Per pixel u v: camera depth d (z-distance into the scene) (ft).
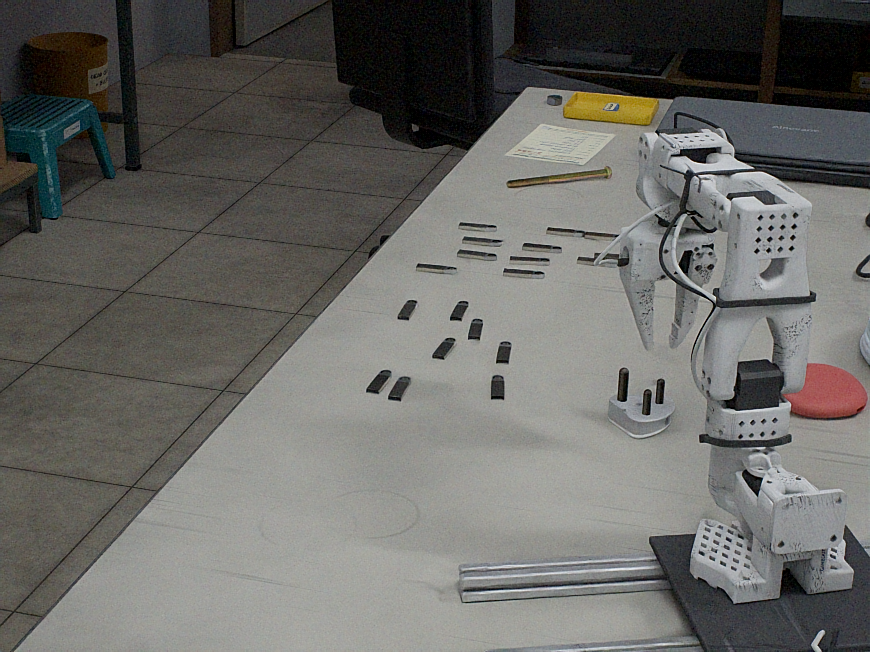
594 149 6.911
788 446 4.450
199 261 12.418
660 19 16.618
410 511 4.091
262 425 4.511
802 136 6.783
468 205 6.230
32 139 13.064
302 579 3.795
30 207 12.825
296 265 12.377
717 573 3.614
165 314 11.470
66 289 11.860
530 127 7.200
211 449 4.376
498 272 5.597
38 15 15.382
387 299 5.359
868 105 16.373
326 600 3.716
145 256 12.494
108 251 12.578
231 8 18.294
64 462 9.455
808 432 4.530
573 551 3.929
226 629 3.604
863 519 4.095
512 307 5.315
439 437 4.463
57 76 14.933
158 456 9.540
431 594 3.746
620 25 16.755
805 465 4.352
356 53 10.975
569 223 6.064
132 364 10.699
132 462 9.468
